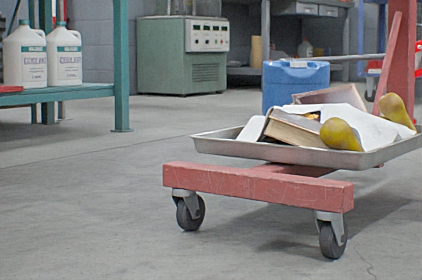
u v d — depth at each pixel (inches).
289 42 295.02
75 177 77.47
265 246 50.80
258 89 239.02
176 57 198.56
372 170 82.24
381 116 65.56
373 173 80.29
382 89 72.62
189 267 45.93
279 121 51.63
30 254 48.73
